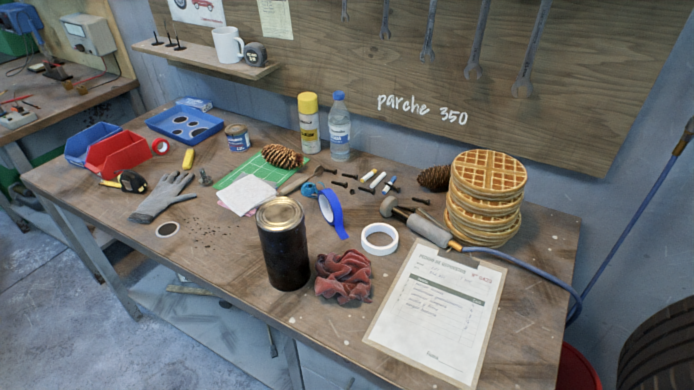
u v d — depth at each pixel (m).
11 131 1.400
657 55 0.756
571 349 1.270
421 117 1.109
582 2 0.769
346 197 1.122
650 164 0.896
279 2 1.125
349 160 1.268
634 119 0.841
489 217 0.890
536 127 0.960
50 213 1.620
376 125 1.234
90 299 1.879
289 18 1.139
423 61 0.966
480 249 0.919
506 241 0.969
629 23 0.750
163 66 1.616
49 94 1.641
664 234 0.972
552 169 1.024
